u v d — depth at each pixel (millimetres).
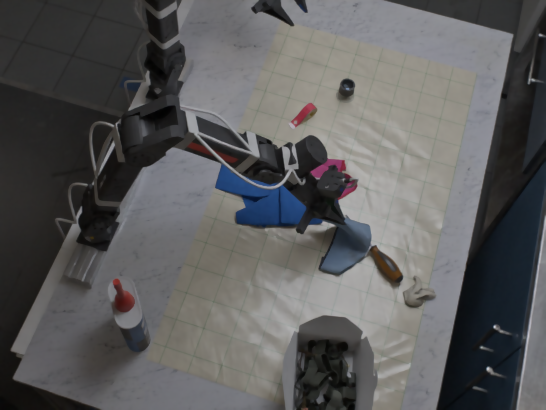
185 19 1898
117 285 1278
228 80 1813
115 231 1579
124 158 1276
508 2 2966
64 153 2579
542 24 2379
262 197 1658
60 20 2850
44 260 2393
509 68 2813
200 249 1603
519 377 1419
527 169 1923
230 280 1572
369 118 1774
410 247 1621
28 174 2536
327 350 1465
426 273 1594
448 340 1528
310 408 1412
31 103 2670
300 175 1446
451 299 1570
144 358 1490
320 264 1584
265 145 1406
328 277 1583
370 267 1596
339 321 1413
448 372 2103
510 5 2959
